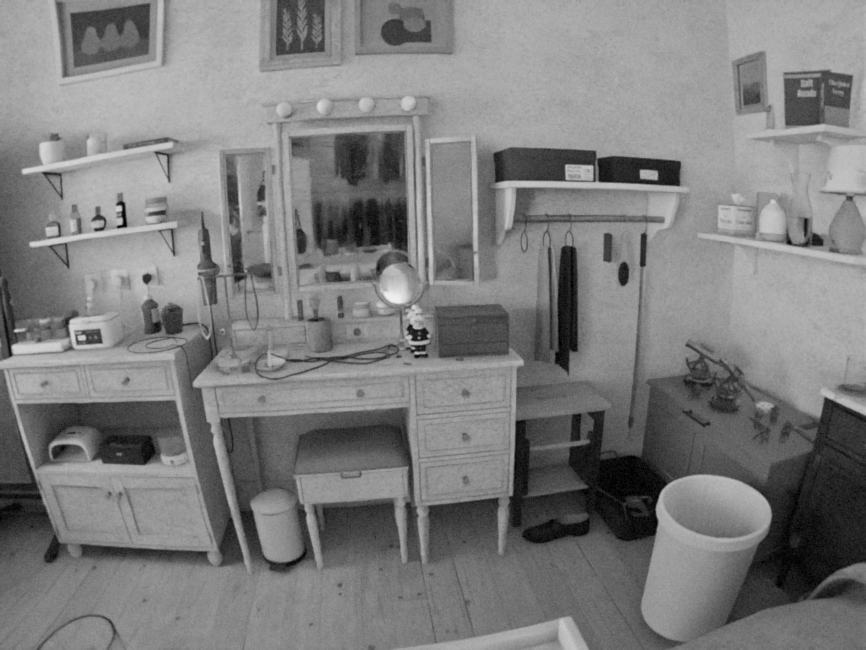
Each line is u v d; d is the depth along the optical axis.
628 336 2.088
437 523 1.949
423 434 1.558
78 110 1.546
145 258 1.735
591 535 1.804
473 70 1.743
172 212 1.712
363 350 1.679
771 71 1.621
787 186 1.665
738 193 1.792
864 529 1.029
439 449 1.579
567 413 1.788
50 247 1.544
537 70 1.772
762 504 1.194
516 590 1.542
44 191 1.596
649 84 1.838
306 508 1.598
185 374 1.521
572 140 1.856
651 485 2.047
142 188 1.670
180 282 1.778
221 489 1.764
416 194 1.754
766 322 1.885
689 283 2.074
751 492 1.255
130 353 1.416
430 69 1.722
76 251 1.678
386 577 1.633
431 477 1.599
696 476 1.370
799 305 1.674
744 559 1.094
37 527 1.711
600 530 1.829
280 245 1.725
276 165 1.654
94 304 1.618
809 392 1.629
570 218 1.784
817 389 1.585
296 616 1.425
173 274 1.767
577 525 1.796
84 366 1.386
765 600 1.296
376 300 1.903
